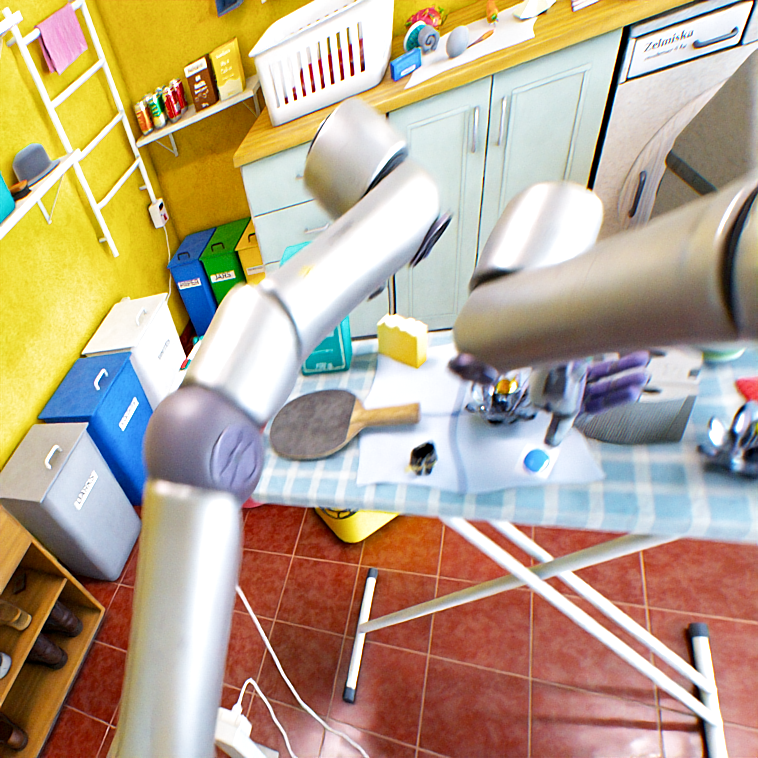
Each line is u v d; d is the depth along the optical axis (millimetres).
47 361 1999
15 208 1565
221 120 2211
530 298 310
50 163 1705
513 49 1283
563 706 1156
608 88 1272
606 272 258
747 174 984
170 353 2195
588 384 515
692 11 1129
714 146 1060
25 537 1475
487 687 1244
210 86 1969
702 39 1150
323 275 331
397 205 357
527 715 1175
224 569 324
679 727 1050
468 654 1306
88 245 2144
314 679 1442
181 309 2857
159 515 317
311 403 822
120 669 1758
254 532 1864
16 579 1778
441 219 375
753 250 189
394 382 787
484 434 658
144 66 2167
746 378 552
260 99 2088
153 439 313
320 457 761
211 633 330
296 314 320
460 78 1356
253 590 1713
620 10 1157
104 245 2234
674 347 247
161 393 2169
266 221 1907
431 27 1485
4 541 1408
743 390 546
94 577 2078
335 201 402
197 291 2591
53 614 1717
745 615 1112
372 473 699
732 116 1004
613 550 789
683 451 538
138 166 2396
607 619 1220
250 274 2383
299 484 747
